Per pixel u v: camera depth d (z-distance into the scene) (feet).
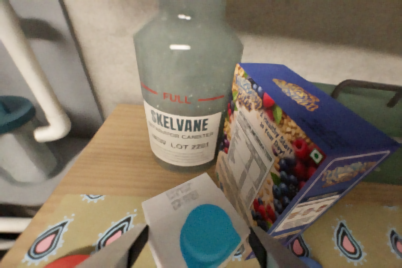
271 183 0.490
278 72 0.607
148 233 0.402
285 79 0.565
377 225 0.930
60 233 0.738
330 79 1.417
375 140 0.364
